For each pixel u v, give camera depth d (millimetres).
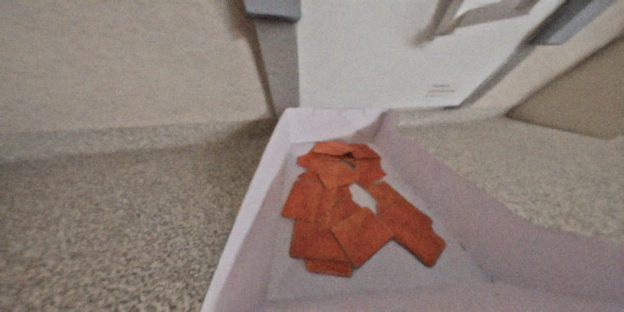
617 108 540
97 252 196
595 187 332
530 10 209
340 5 251
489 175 360
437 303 127
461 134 582
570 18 330
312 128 416
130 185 302
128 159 380
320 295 164
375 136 466
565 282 128
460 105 567
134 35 251
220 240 213
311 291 167
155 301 157
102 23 233
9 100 284
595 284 115
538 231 144
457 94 516
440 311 112
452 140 531
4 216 236
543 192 314
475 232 197
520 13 217
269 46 269
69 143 379
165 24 249
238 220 105
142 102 341
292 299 159
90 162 365
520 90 651
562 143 532
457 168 382
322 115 381
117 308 152
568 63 573
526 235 151
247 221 120
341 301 145
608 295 110
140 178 320
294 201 255
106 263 185
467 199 206
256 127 477
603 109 564
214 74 327
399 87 430
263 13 209
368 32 294
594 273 115
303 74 334
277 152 254
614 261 108
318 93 384
